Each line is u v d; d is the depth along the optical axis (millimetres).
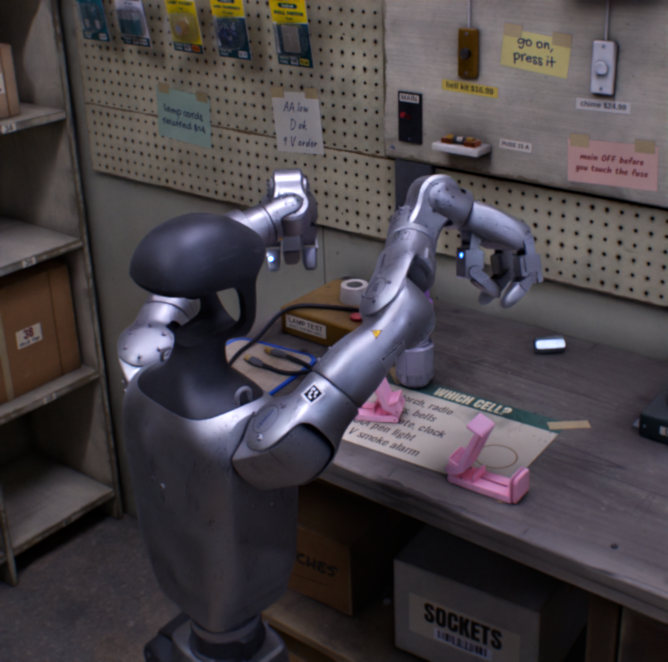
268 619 1687
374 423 1507
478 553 1556
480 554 1554
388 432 1483
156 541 1214
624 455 1416
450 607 1519
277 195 1441
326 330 1733
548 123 1641
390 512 1719
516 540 1254
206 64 2090
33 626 2416
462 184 1799
